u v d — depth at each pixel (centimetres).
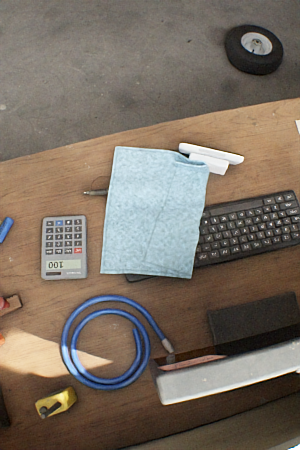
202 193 86.6
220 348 54.2
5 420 68.7
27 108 181.4
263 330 76.7
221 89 186.9
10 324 77.6
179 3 208.3
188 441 64.0
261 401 73.2
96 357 75.9
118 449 70.2
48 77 187.8
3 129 177.4
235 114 95.2
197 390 37.5
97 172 89.2
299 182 89.4
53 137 176.0
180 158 88.3
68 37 197.4
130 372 73.9
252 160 91.0
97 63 191.0
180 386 37.7
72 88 185.5
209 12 206.3
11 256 82.3
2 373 74.1
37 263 82.0
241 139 92.8
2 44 196.1
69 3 207.4
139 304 78.7
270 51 183.3
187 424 71.6
